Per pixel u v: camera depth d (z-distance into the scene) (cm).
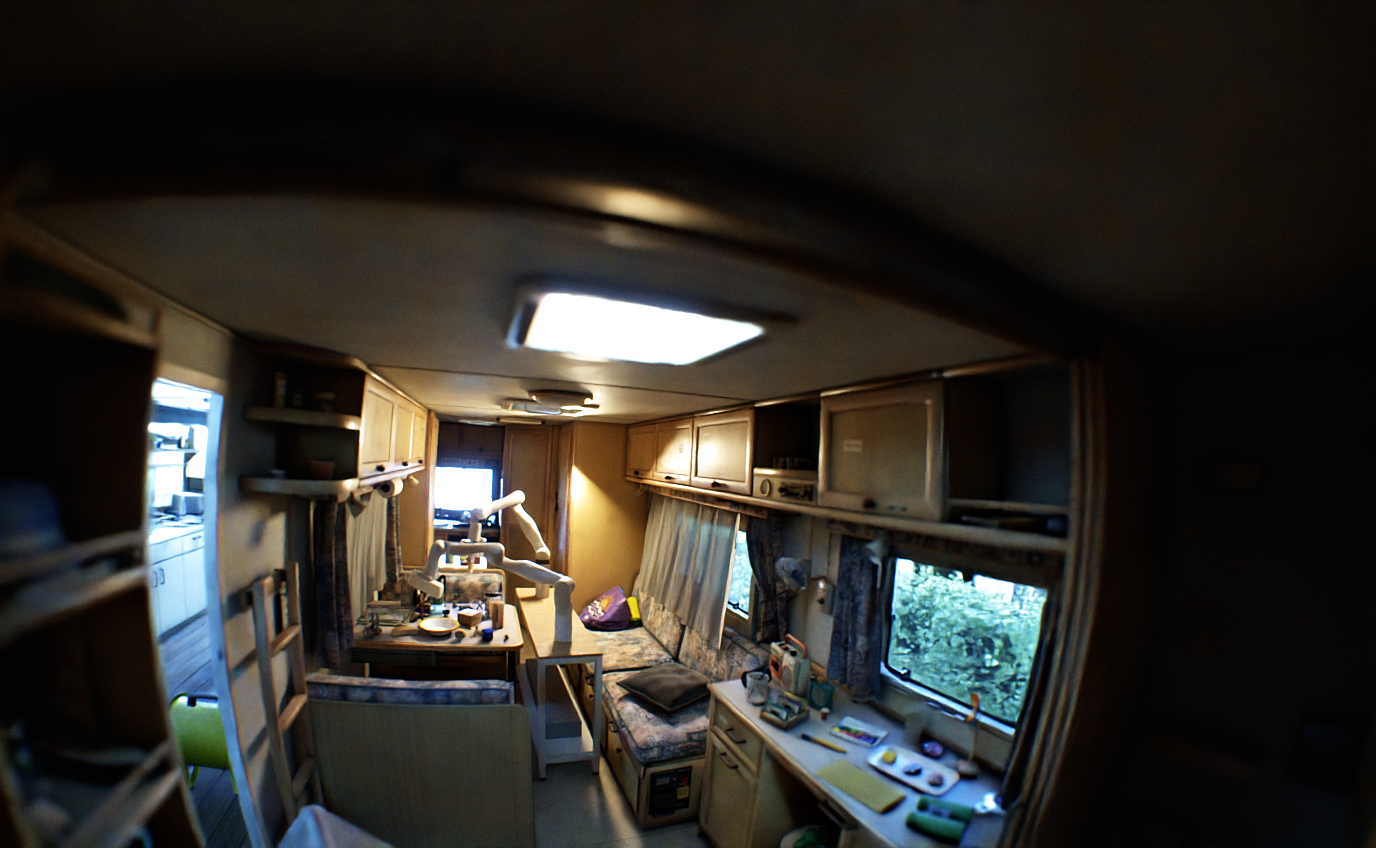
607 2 22.8
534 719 248.2
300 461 142.4
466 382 187.9
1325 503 40.8
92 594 31.2
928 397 117.4
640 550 379.2
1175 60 15.9
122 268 53.4
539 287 70.9
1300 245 25.0
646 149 35.4
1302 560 44.0
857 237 42.5
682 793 184.6
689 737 193.0
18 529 24.7
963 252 48.6
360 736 141.3
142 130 21.5
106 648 38.4
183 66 20.9
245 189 29.3
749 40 25.3
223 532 101.0
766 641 220.4
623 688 237.7
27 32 10.8
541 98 31.8
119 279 54.8
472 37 25.0
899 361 111.0
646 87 30.6
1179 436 73.6
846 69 26.6
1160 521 70.8
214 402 99.5
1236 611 55.9
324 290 74.8
